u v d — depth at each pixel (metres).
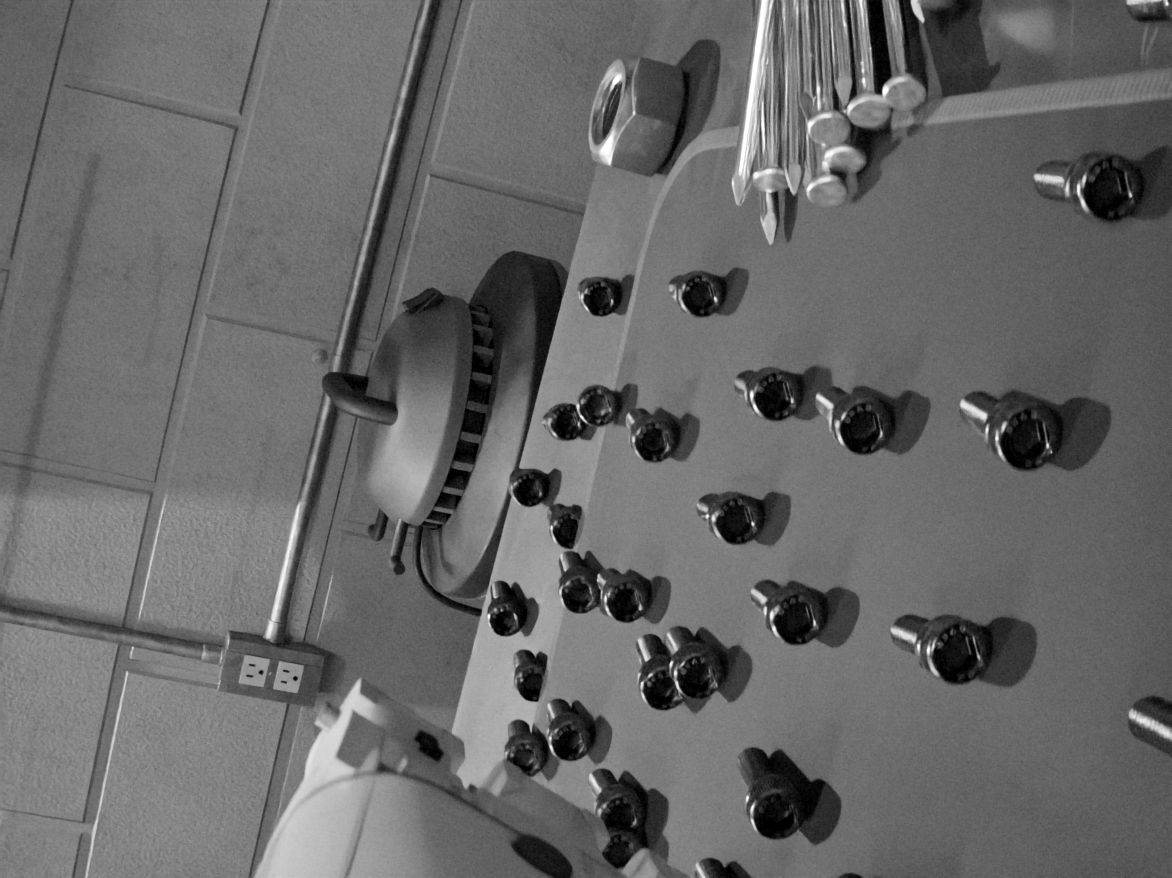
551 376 0.519
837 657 0.314
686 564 0.386
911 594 0.294
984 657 0.266
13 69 1.841
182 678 2.028
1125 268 0.255
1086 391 0.258
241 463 1.995
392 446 1.695
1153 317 0.246
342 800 0.150
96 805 2.029
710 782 0.352
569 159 2.031
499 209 2.019
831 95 0.334
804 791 0.315
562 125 2.020
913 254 0.317
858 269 0.337
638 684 0.372
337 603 2.058
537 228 2.036
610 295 0.473
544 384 0.523
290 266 1.967
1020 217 0.285
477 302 1.805
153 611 2.000
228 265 1.948
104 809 2.028
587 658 0.432
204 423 1.975
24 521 1.939
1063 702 0.248
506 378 1.674
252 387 1.982
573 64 2.010
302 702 2.019
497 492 1.657
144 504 1.973
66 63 1.860
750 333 0.379
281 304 1.972
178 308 1.941
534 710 0.474
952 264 0.303
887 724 0.293
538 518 0.503
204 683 2.036
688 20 0.469
